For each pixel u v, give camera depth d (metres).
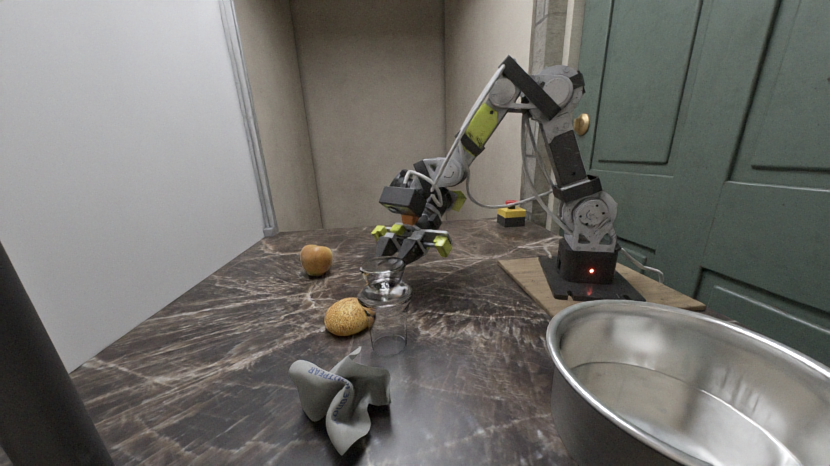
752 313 0.489
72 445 0.097
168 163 0.552
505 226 0.912
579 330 0.314
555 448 0.245
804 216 0.418
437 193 0.513
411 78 2.173
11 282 0.084
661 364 0.313
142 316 0.472
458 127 1.909
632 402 0.282
